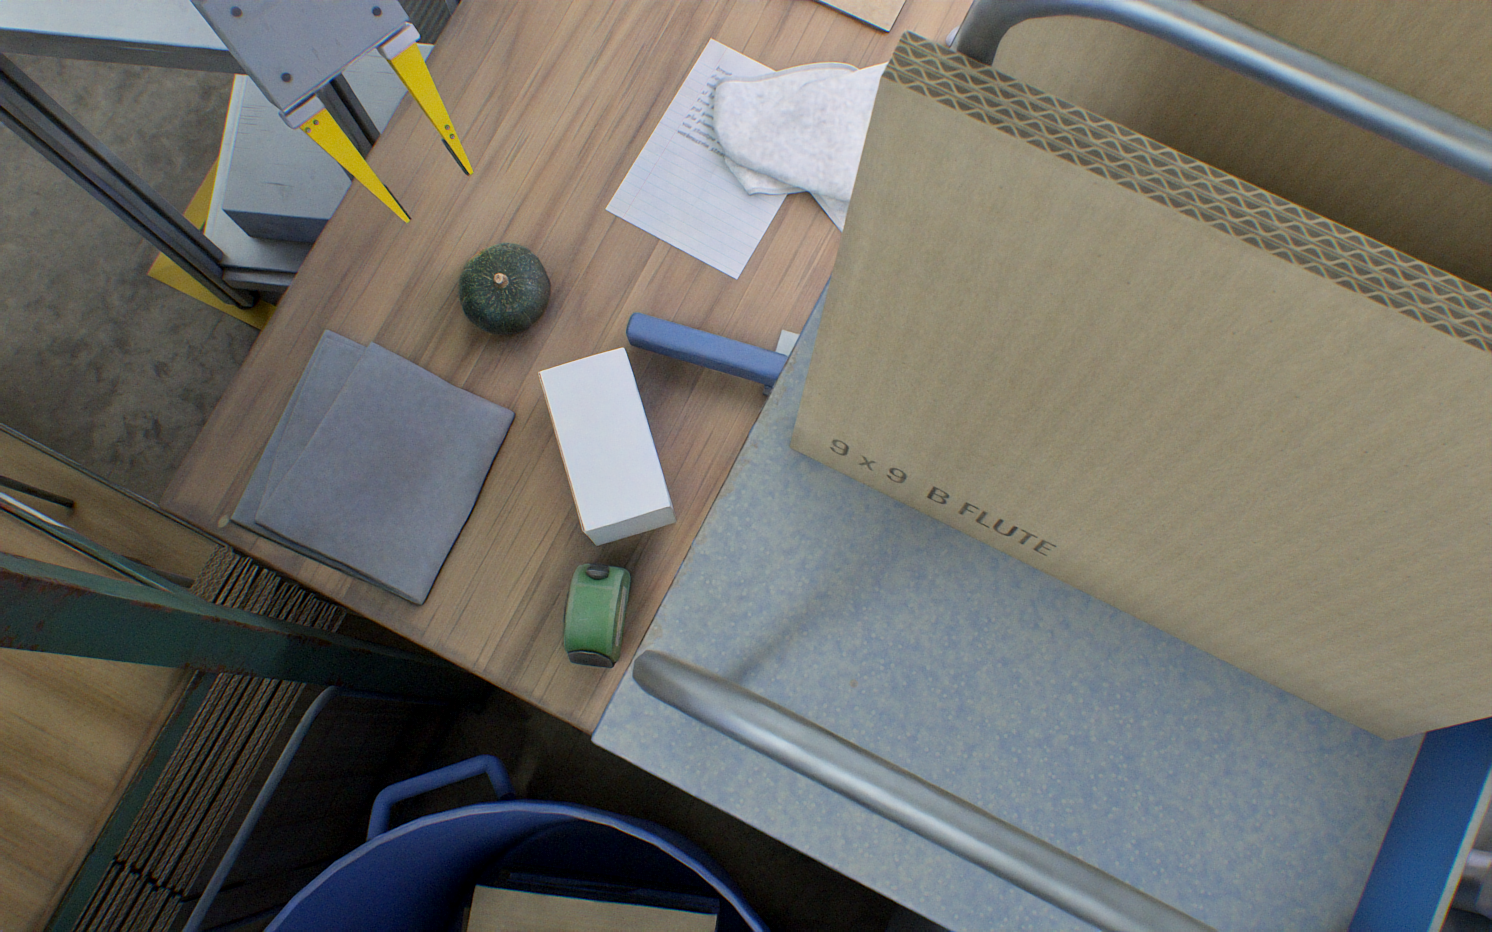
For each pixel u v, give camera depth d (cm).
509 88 114.5
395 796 129.9
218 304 202.9
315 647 114.8
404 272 111.2
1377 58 40.0
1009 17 25.0
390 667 138.9
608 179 112.7
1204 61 43.4
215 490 107.5
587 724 103.5
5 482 167.2
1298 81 22.9
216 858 131.0
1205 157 47.4
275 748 132.3
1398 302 25.8
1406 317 25.7
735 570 47.6
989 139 26.9
